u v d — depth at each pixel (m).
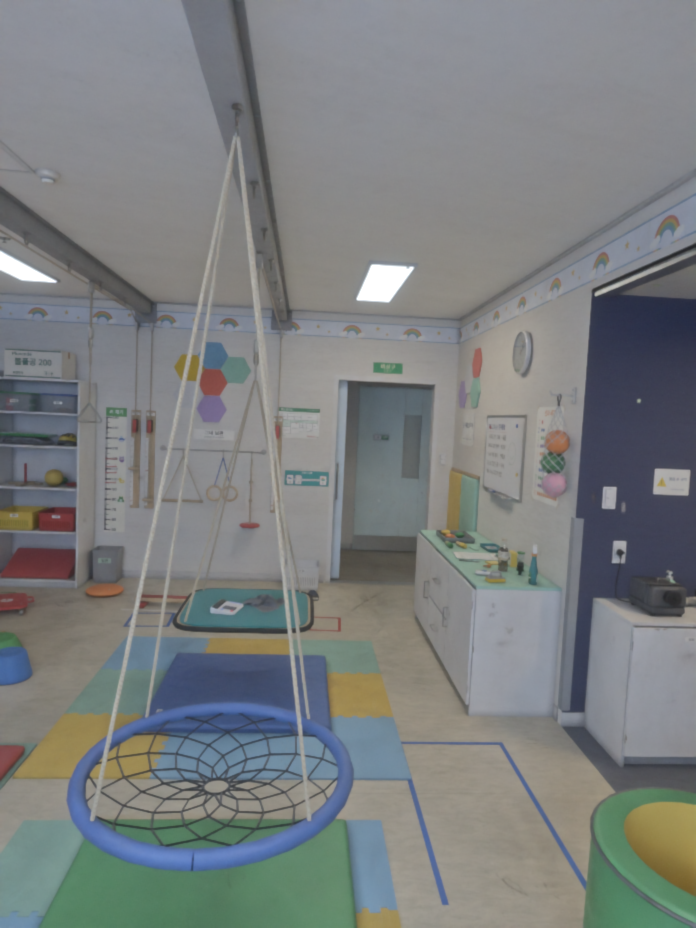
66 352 5.719
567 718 3.518
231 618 3.477
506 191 2.766
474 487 5.354
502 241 3.521
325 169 2.613
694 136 2.176
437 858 2.408
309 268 4.371
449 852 2.445
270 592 4.021
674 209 2.616
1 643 4.120
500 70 1.825
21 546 6.096
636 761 3.156
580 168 2.486
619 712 3.147
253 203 2.747
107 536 6.159
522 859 2.424
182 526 6.202
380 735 3.307
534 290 4.214
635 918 1.484
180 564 6.229
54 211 3.346
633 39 1.653
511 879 2.314
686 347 3.414
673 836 1.828
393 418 7.874
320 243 3.729
